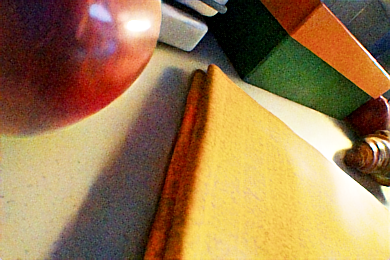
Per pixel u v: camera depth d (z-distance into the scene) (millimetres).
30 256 74
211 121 147
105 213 96
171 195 111
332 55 278
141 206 108
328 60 283
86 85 68
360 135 448
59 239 81
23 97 62
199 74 199
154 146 134
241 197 128
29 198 83
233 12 287
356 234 183
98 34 62
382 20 722
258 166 157
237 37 279
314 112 370
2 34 52
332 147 322
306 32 235
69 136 107
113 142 119
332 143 332
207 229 101
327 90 343
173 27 187
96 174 104
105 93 76
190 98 171
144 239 99
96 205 96
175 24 185
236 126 170
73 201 92
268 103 275
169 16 179
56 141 102
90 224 90
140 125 137
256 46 260
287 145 201
